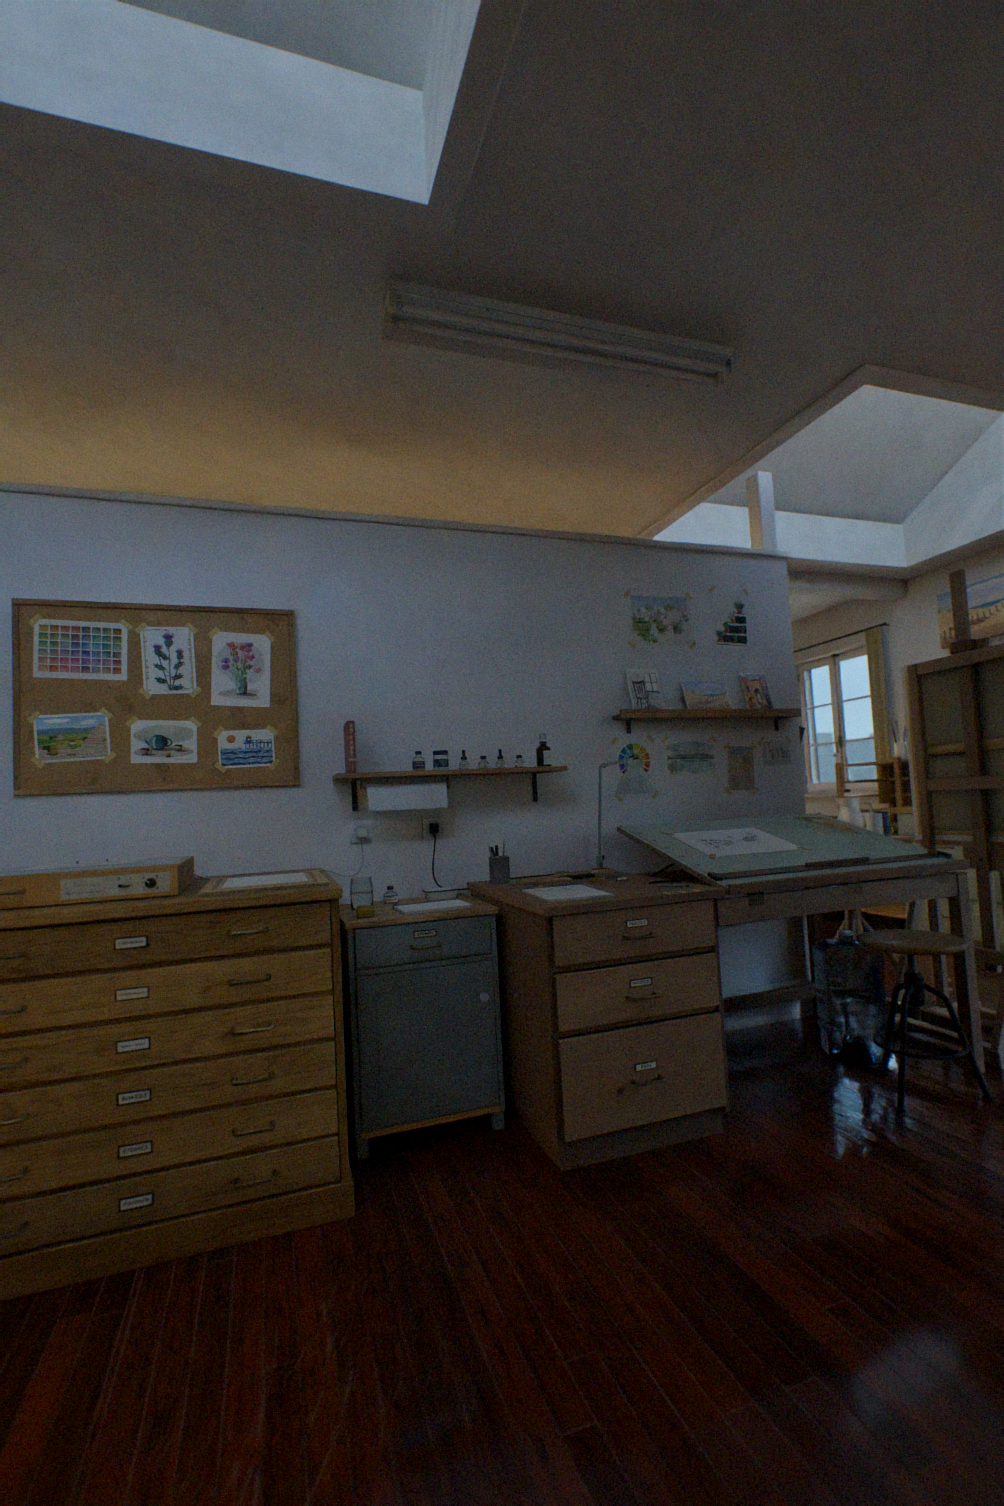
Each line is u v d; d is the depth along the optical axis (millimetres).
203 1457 1140
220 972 1739
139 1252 1634
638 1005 2044
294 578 2601
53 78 1519
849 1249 1570
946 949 2205
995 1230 1610
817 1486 1041
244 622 2521
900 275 2143
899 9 1407
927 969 3893
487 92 1516
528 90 1529
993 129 1678
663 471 3354
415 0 1707
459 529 2827
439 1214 1787
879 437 4301
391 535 2736
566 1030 1964
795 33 1442
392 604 2717
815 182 1799
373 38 1749
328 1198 1779
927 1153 1960
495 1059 2241
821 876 2276
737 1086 2473
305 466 3128
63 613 2332
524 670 2881
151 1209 1653
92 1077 1640
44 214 1776
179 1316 1467
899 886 2415
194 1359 1348
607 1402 1204
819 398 2793
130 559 2422
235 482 3243
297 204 1785
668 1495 1039
